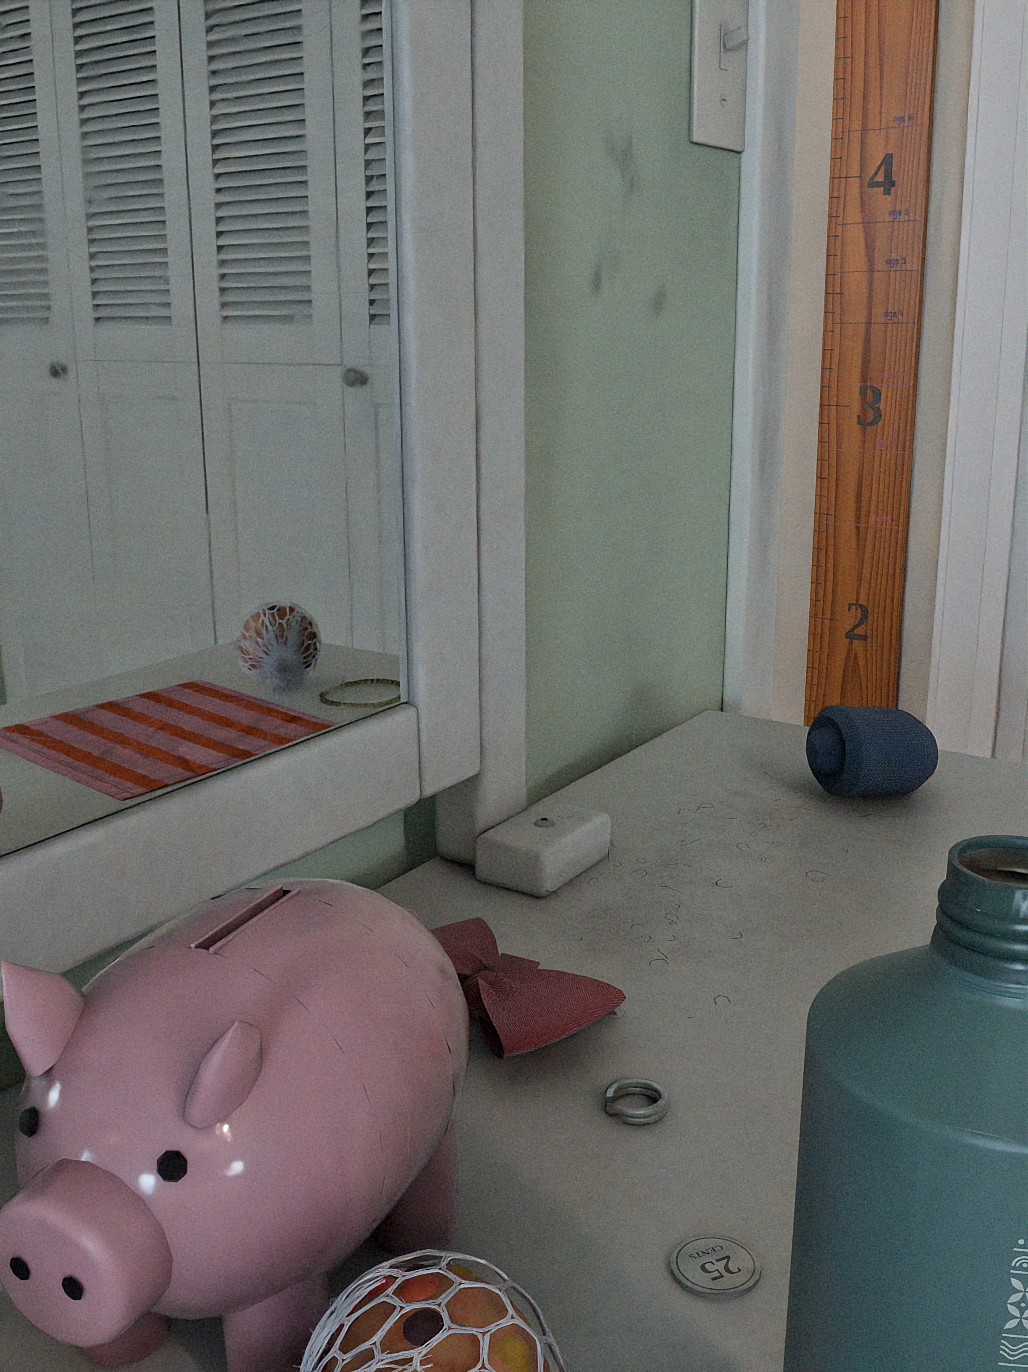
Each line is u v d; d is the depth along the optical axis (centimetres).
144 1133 27.6
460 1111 43.0
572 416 72.1
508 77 54.2
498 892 59.2
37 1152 28.8
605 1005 46.0
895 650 190.4
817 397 190.2
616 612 79.1
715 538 88.9
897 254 177.9
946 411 180.5
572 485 73.1
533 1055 46.2
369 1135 29.8
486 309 55.3
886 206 177.3
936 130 173.0
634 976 51.7
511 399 57.7
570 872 59.9
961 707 179.3
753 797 70.5
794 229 186.6
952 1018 19.5
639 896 58.7
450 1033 33.5
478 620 58.3
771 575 93.7
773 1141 41.3
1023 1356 18.7
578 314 71.1
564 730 76.1
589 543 75.4
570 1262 36.1
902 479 184.4
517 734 61.9
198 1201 27.5
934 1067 19.0
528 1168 40.1
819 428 189.4
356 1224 30.0
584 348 72.1
